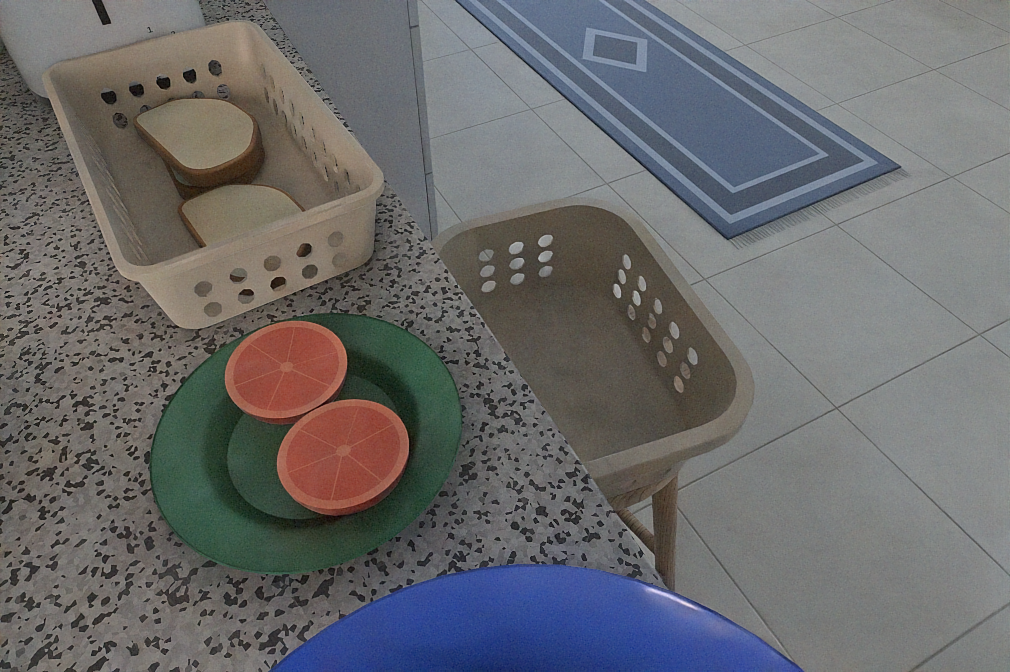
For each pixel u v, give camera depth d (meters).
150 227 0.530
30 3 0.564
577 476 0.396
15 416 0.424
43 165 0.587
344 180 0.520
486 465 0.401
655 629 0.276
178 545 0.370
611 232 0.795
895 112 2.302
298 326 0.422
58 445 0.410
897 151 2.162
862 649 1.215
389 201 0.556
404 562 0.364
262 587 0.356
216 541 0.352
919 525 1.363
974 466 1.447
